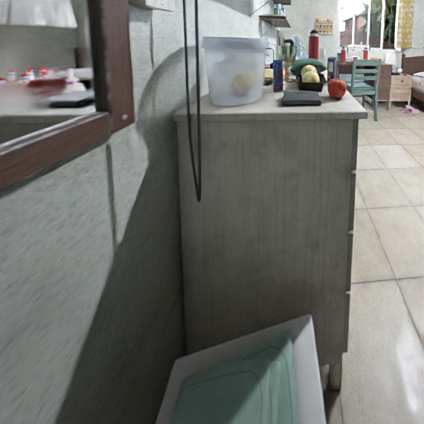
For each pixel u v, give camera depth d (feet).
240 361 1.055
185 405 0.930
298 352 1.148
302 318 1.289
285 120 1.454
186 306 1.525
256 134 1.445
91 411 0.864
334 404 1.665
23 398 0.644
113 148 0.946
